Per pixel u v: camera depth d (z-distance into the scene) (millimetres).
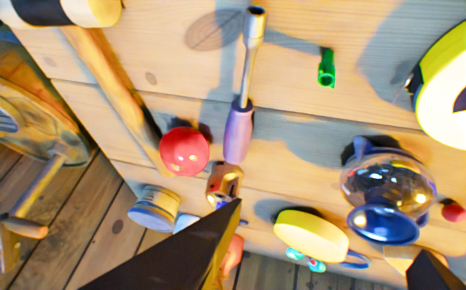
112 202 874
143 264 53
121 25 255
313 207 441
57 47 302
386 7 185
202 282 65
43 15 219
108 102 360
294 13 204
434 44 195
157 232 799
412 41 198
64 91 367
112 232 808
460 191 315
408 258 437
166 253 56
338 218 449
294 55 233
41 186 661
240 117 276
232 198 386
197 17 228
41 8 215
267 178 407
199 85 291
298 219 433
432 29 188
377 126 273
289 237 479
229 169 394
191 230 64
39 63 333
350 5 190
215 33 236
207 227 66
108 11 218
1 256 543
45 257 779
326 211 440
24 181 941
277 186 418
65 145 709
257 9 201
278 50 233
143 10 236
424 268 66
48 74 346
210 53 254
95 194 891
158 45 263
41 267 763
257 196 463
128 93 310
